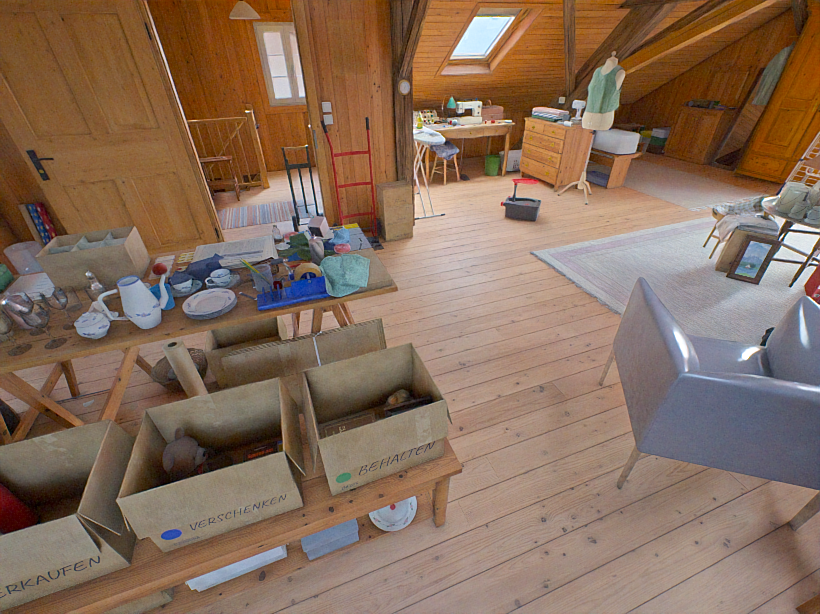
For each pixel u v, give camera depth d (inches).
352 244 80.51
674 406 51.58
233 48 204.37
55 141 104.88
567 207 180.55
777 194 188.84
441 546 58.41
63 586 39.31
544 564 56.14
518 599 52.63
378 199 147.79
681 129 245.12
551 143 191.37
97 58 100.80
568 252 140.59
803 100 181.76
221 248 77.43
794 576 54.35
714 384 48.26
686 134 242.56
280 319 92.72
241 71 210.90
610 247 143.48
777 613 50.86
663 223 162.48
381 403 58.91
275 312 60.36
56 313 60.79
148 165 117.53
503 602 52.38
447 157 206.35
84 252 63.73
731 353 65.02
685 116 241.12
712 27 135.74
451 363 92.37
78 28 96.53
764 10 192.71
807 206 114.28
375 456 44.49
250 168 238.77
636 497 64.23
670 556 56.73
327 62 122.76
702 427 52.01
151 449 44.13
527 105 252.71
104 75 103.05
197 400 46.52
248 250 76.43
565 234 154.70
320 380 51.65
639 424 58.61
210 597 50.17
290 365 66.86
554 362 92.07
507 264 134.11
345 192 147.87
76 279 65.46
